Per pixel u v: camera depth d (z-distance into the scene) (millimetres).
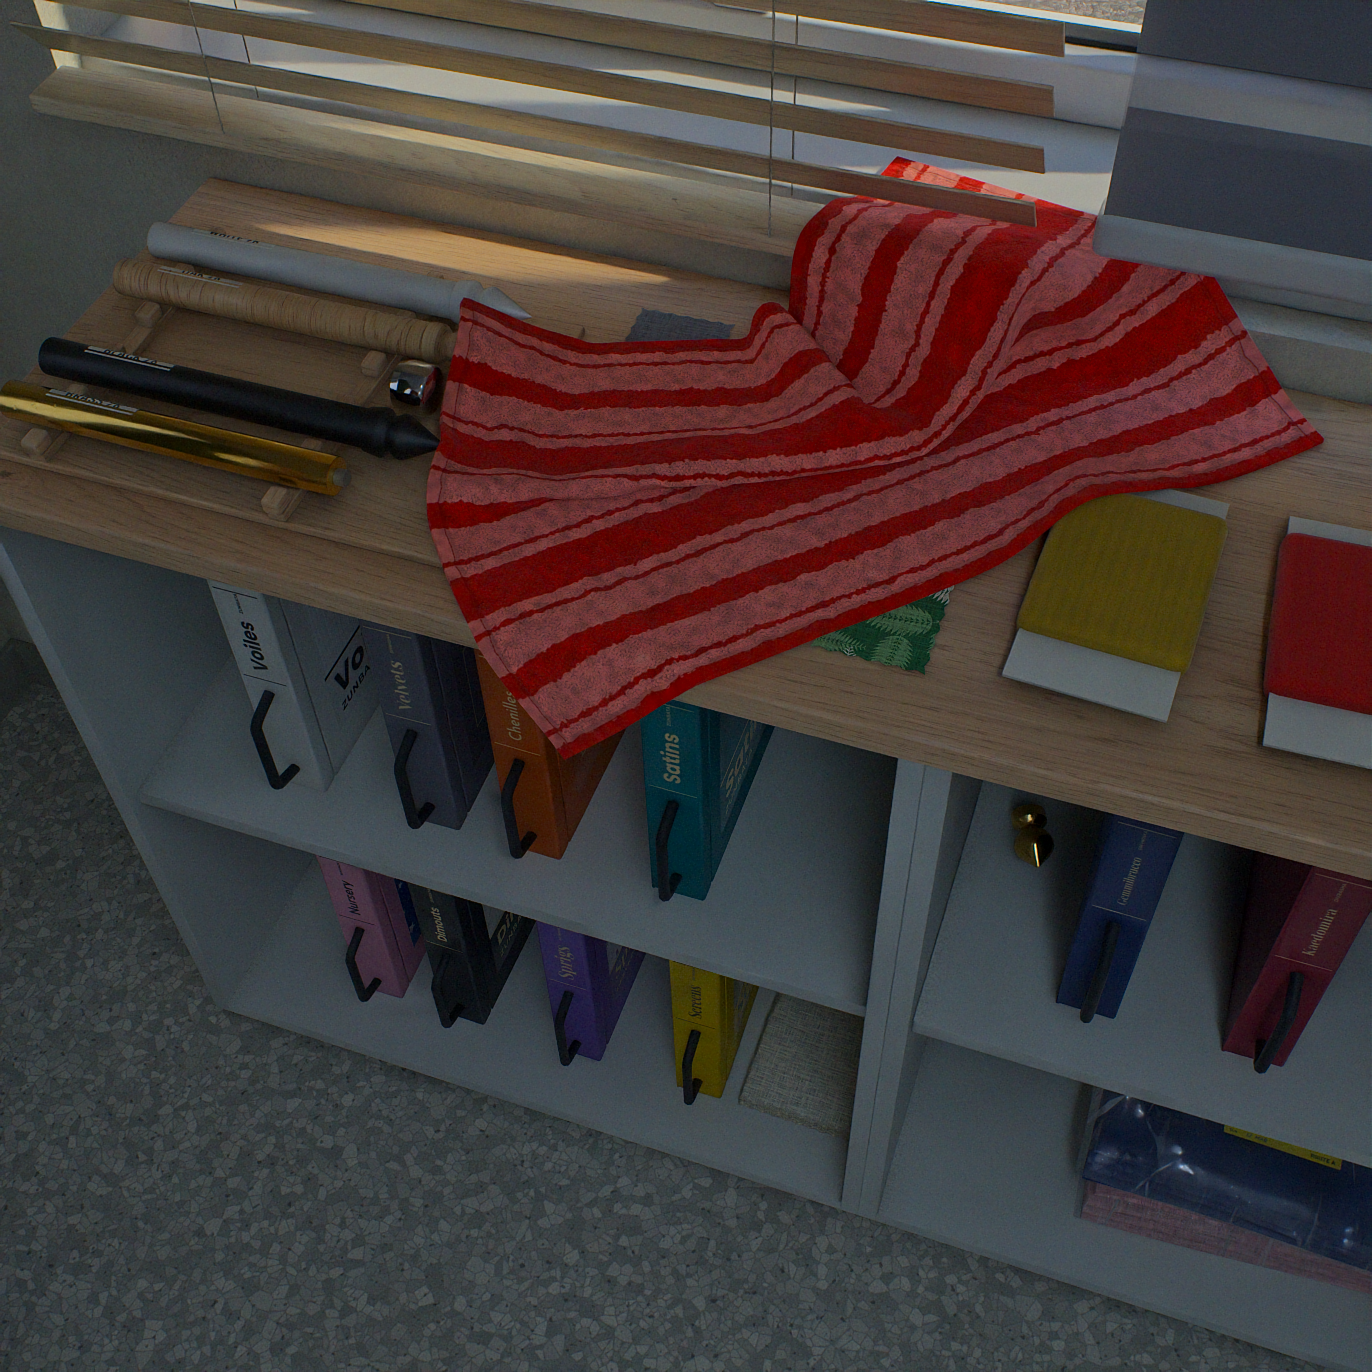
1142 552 1065
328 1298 1651
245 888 1741
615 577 1084
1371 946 1358
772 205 1192
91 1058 1825
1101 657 1022
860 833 1440
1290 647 1011
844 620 1054
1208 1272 1562
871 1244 1674
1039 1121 1661
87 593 1341
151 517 1136
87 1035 1843
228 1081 1804
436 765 1378
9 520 1158
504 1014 1751
